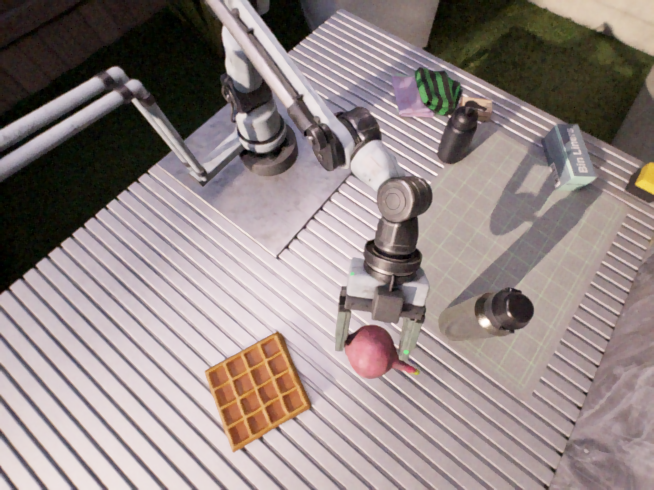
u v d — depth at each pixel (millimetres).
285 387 593
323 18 1698
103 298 677
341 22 1026
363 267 357
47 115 401
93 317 662
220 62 1947
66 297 689
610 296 701
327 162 336
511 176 805
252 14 347
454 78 935
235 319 676
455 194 783
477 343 650
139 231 737
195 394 610
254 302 678
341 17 1033
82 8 1753
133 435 583
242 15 354
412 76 931
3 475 560
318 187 775
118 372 623
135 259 711
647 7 1883
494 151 834
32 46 1687
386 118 875
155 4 2046
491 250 728
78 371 622
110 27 1910
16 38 1581
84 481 556
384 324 664
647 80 1905
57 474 559
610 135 1771
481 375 640
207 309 671
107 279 693
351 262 369
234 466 577
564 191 790
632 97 1888
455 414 613
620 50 2042
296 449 578
